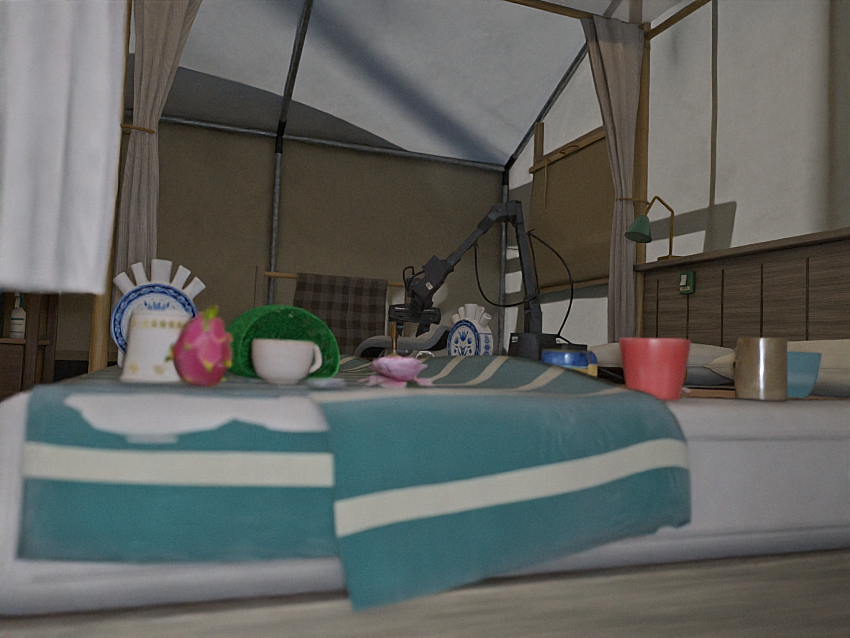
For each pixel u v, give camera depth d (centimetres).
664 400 105.7
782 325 211.1
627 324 272.3
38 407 65.4
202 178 353.8
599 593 82.1
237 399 74.4
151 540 66.0
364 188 384.5
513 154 401.9
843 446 102.5
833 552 98.4
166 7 213.7
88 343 331.3
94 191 62.1
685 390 119.2
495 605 77.2
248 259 360.4
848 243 191.9
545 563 84.4
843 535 102.1
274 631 68.4
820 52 215.9
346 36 320.7
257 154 365.4
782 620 92.1
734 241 244.5
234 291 357.2
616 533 85.5
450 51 334.7
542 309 368.7
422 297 182.4
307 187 373.5
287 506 72.1
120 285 144.7
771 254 216.6
